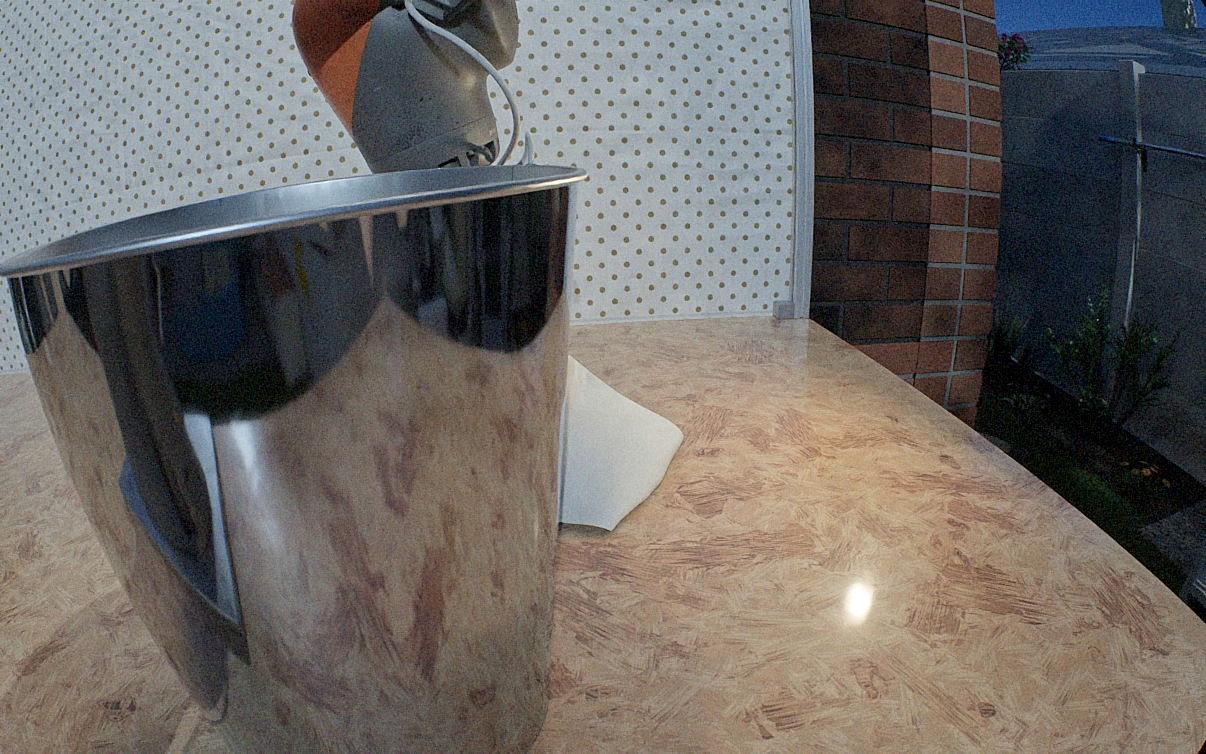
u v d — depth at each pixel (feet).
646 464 1.892
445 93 1.374
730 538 1.666
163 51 2.742
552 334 0.795
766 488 1.899
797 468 2.003
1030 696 0.967
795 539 1.638
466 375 0.657
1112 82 7.275
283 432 0.555
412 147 1.406
